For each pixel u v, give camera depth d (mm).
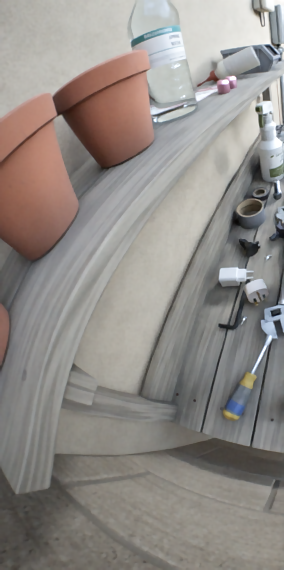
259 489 249
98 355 233
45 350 55
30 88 86
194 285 463
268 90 855
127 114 137
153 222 367
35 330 61
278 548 72
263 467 390
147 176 138
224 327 457
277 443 303
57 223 97
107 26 144
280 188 782
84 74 85
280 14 807
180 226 456
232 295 517
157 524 68
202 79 441
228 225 635
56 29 72
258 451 544
